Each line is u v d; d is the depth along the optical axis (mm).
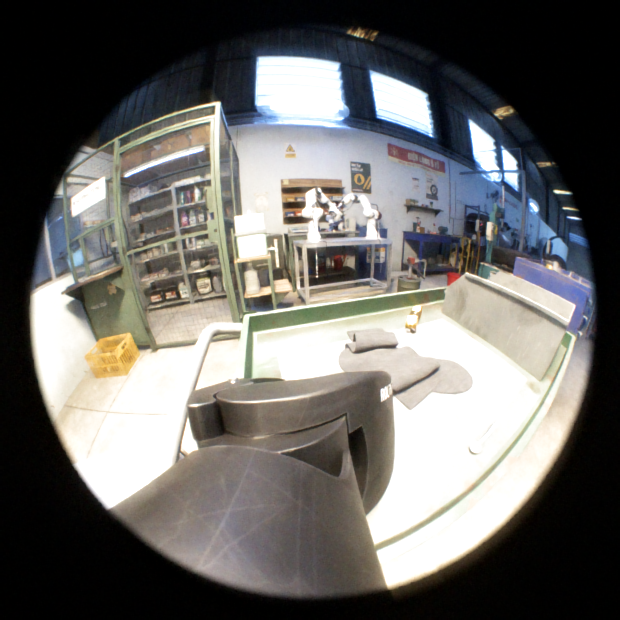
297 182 2816
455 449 144
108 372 1156
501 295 263
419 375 236
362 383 81
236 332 365
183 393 191
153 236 2165
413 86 2228
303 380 93
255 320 393
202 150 1759
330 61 1765
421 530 65
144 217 2000
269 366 304
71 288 855
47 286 657
